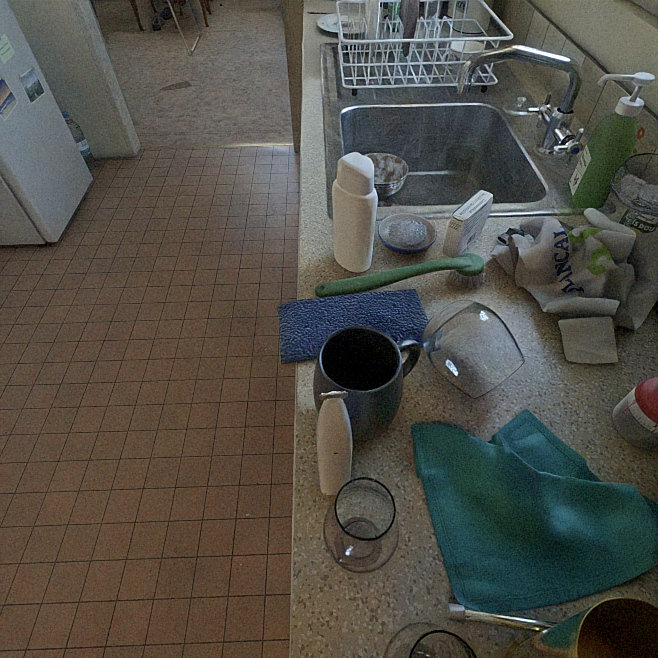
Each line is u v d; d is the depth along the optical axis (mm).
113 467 1391
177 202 2314
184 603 1152
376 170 1084
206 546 1240
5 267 2001
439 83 1089
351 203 557
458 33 1301
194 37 3950
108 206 2297
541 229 600
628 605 255
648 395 442
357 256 619
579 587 386
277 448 1426
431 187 1081
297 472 457
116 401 1545
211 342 1709
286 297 1860
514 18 1218
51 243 2089
